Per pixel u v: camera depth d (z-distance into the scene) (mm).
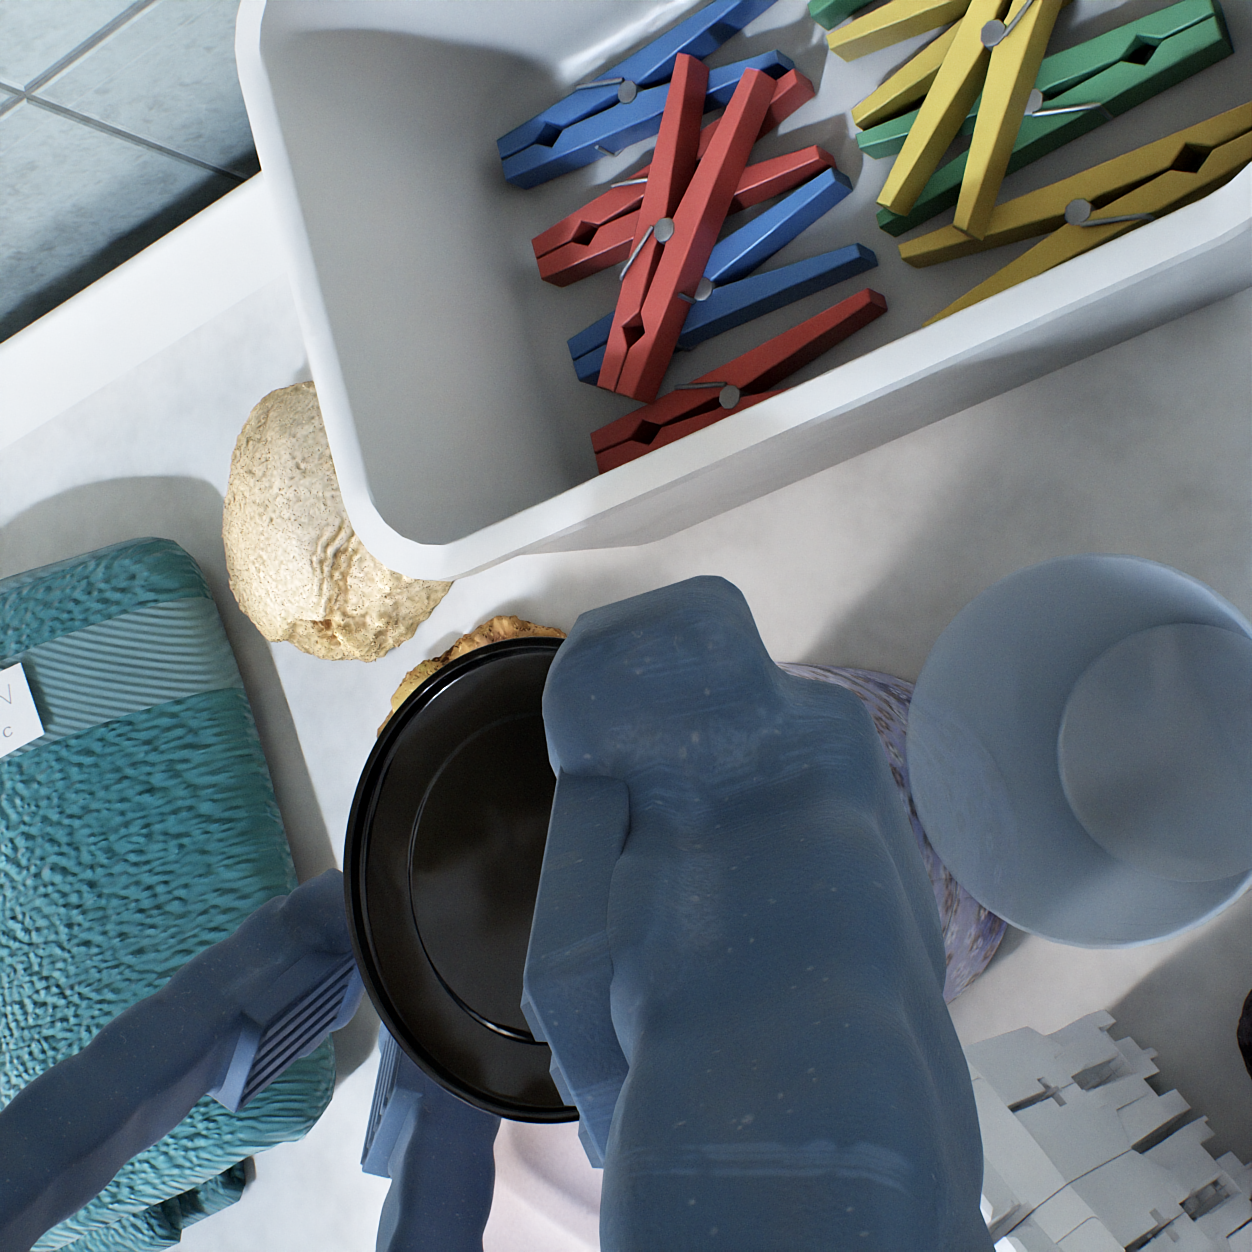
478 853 312
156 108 577
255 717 496
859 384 330
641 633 130
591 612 138
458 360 423
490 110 458
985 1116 302
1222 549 371
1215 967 367
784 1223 88
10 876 470
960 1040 392
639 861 117
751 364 411
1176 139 367
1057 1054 334
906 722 365
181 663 482
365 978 320
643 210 417
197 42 552
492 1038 309
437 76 443
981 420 397
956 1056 115
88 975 459
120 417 527
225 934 461
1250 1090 363
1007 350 349
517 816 308
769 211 411
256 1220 486
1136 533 379
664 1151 94
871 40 405
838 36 405
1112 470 382
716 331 424
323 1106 456
